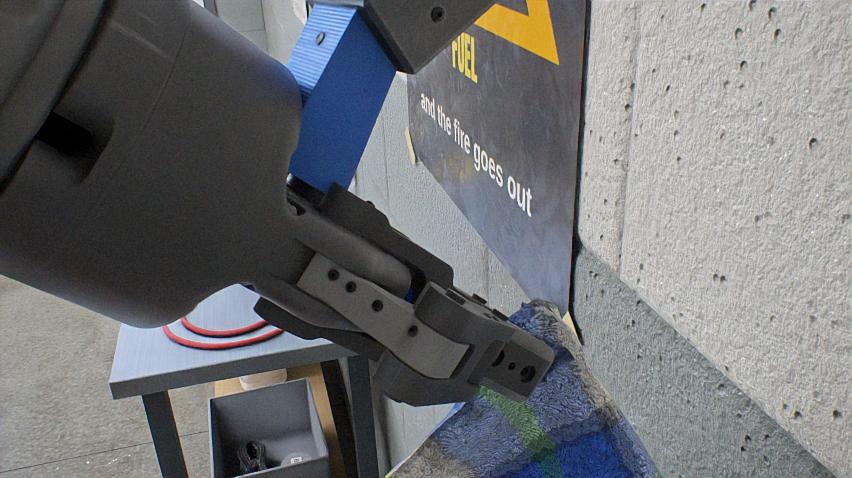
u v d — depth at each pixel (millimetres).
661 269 355
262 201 153
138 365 1283
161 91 139
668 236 344
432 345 154
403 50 174
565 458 264
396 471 250
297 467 1661
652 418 386
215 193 147
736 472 319
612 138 384
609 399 259
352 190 1447
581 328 459
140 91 136
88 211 137
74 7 137
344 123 182
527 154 497
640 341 386
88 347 2814
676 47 315
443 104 686
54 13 125
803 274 261
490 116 560
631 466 255
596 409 255
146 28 140
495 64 532
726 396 319
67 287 151
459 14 178
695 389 341
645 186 358
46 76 132
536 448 268
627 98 366
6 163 133
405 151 899
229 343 1316
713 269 313
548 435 265
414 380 154
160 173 140
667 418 371
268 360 1305
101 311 162
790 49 251
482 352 182
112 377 1254
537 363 235
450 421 248
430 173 788
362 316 161
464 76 609
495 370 227
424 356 154
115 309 158
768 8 258
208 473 2160
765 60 263
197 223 146
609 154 389
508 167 537
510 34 495
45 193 132
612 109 379
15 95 129
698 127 308
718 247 307
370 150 1160
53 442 2318
